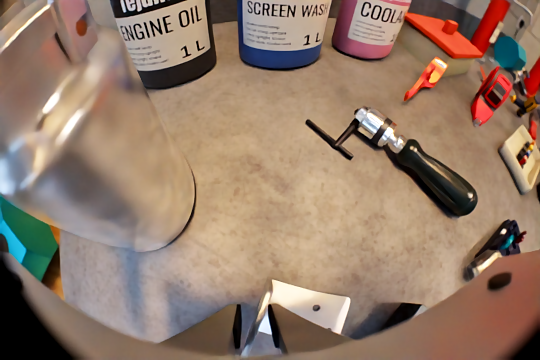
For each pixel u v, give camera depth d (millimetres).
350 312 99
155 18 144
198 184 149
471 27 487
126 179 62
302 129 195
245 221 137
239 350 75
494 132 235
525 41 648
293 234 135
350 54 283
